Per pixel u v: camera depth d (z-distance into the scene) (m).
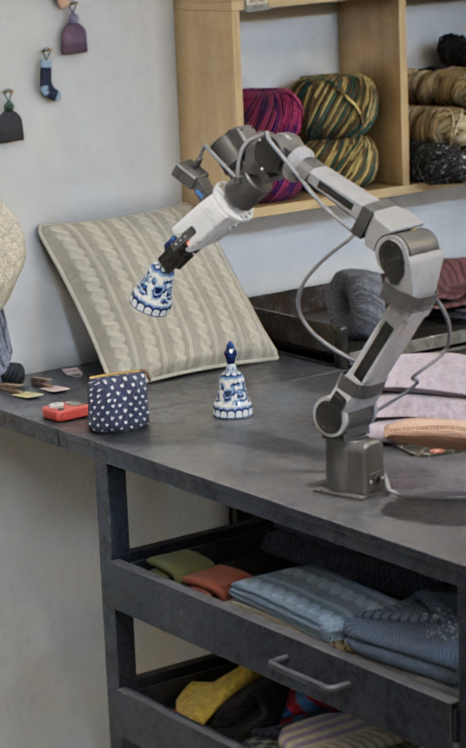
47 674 4.432
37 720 4.437
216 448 3.628
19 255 3.430
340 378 3.252
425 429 3.069
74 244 4.202
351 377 3.253
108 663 3.823
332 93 4.357
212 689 3.766
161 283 3.487
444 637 3.145
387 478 3.315
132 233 4.249
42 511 4.358
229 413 3.816
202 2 4.236
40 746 4.452
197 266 4.252
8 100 4.159
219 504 4.596
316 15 4.518
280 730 3.611
